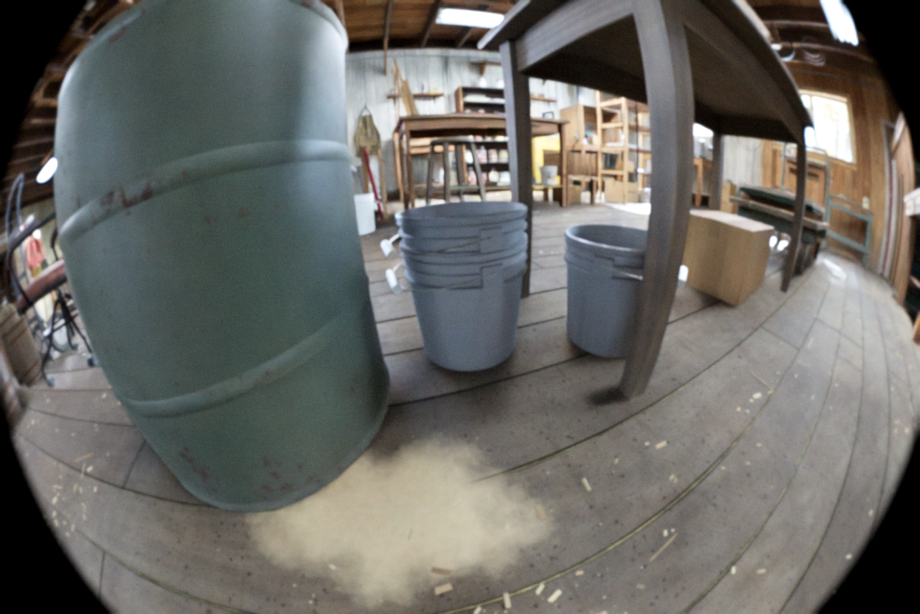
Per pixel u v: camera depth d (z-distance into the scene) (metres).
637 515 0.253
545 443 0.392
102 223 0.103
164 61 0.091
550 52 0.458
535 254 1.268
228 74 0.147
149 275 0.146
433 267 0.476
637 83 0.702
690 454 0.311
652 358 0.414
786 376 0.369
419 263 0.482
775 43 0.897
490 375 0.554
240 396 0.226
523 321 0.738
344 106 0.344
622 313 0.510
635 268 0.459
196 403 0.192
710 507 0.220
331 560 0.224
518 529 0.269
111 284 0.122
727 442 0.302
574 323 0.606
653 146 0.308
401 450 0.396
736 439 0.300
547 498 0.307
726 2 0.160
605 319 0.532
